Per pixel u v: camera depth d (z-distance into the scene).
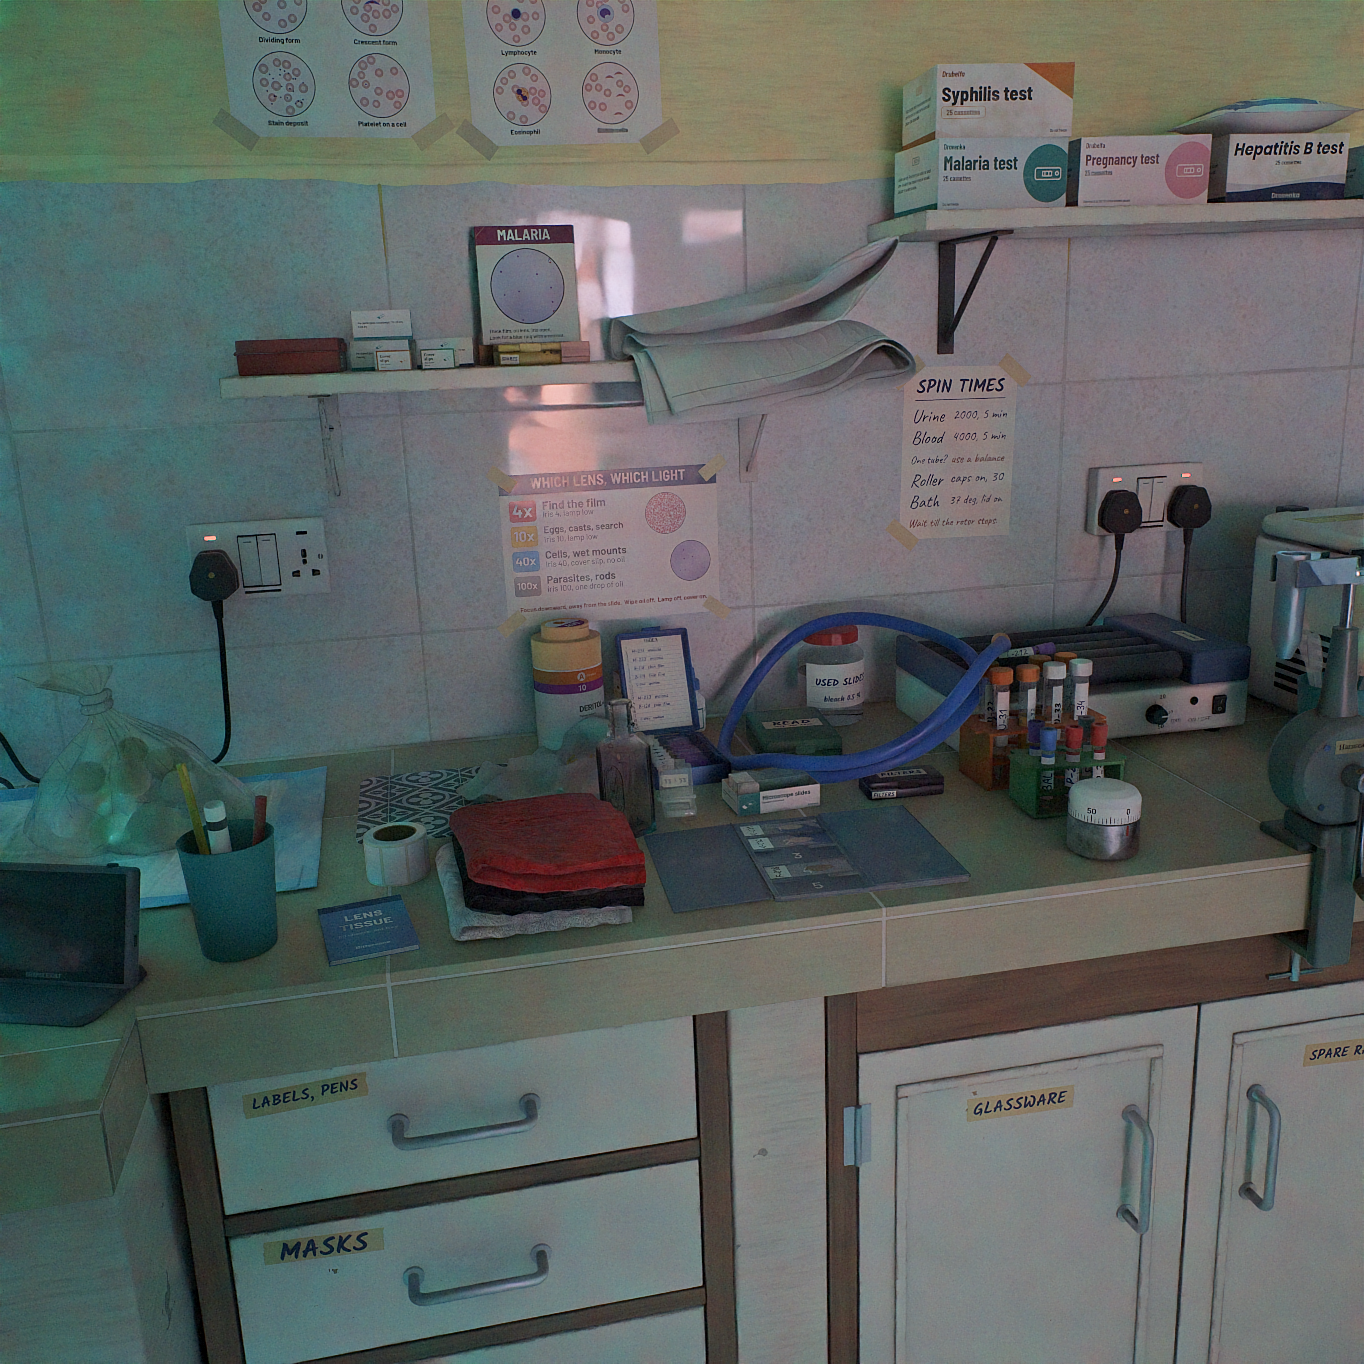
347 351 1.405
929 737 1.303
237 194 1.345
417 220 1.388
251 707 1.479
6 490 1.368
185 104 1.324
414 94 1.361
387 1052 0.992
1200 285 1.596
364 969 0.983
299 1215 1.066
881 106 1.471
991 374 1.566
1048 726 1.308
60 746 1.445
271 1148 1.046
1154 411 1.625
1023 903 1.081
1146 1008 1.197
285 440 1.415
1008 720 1.308
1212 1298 1.301
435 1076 1.061
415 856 1.132
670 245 1.450
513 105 1.384
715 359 1.293
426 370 1.266
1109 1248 1.259
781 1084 1.134
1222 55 1.539
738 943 1.034
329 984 0.968
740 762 1.346
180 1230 1.078
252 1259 1.067
